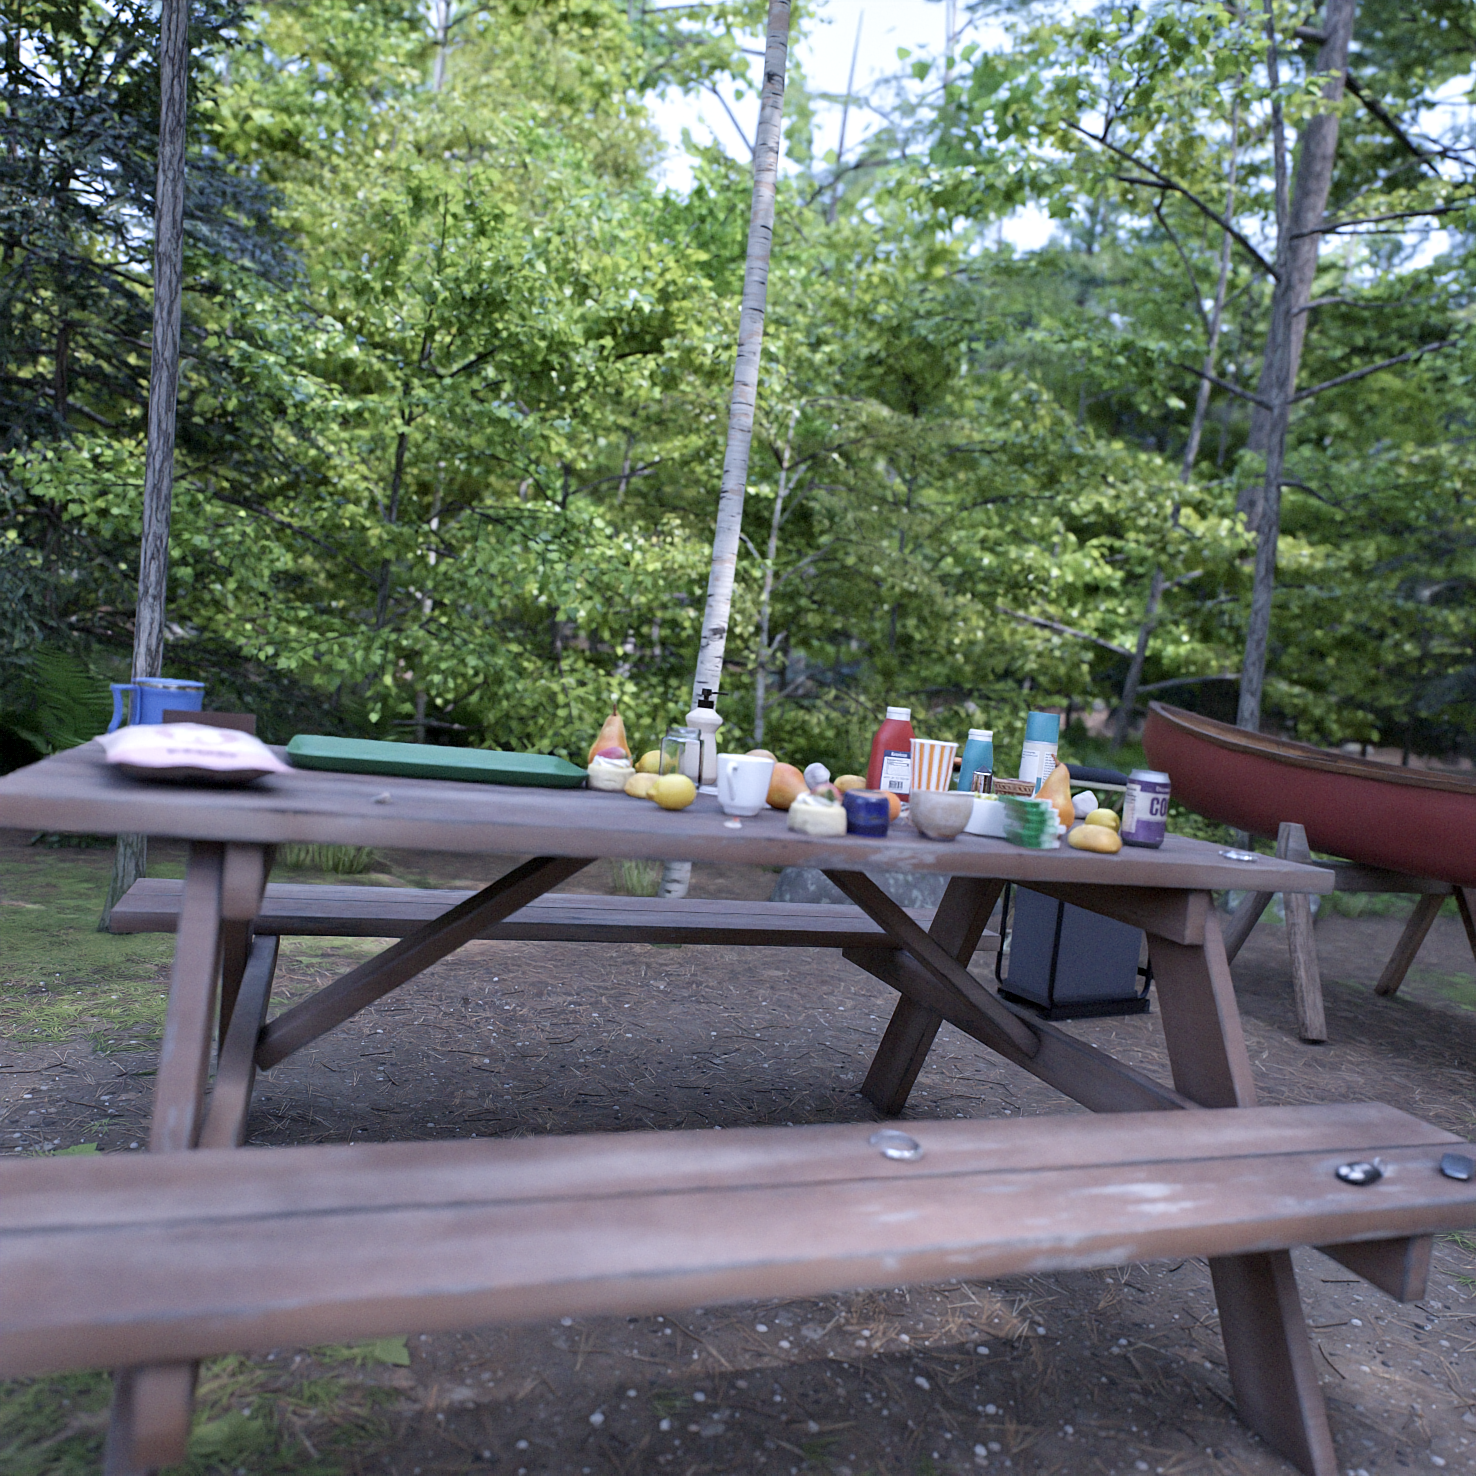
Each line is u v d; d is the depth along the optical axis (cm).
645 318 585.5
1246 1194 123.3
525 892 160.6
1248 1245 117.3
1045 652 981.8
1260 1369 150.1
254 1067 150.1
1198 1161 131.4
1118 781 422.7
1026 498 655.4
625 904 241.6
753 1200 108.6
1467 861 324.1
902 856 145.0
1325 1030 352.9
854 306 671.5
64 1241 88.3
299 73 926.2
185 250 502.2
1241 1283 154.3
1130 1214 114.9
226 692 515.1
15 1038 237.6
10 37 419.7
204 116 465.2
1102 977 356.7
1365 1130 148.8
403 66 1364.7
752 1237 101.3
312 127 869.6
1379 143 1537.6
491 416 442.3
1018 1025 192.8
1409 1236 127.9
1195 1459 142.5
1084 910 348.8
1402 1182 131.9
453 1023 279.7
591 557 490.0
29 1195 94.6
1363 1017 394.5
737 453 369.3
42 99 437.4
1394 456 943.1
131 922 190.8
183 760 121.6
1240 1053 160.8
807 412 864.4
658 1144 119.2
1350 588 861.0
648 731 510.6
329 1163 106.5
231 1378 137.6
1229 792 417.3
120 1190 97.1
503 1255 93.5
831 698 607.3
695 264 849.2
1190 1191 122.4
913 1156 122.1
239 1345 82.5
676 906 245.6
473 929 158.4
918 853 145.8
